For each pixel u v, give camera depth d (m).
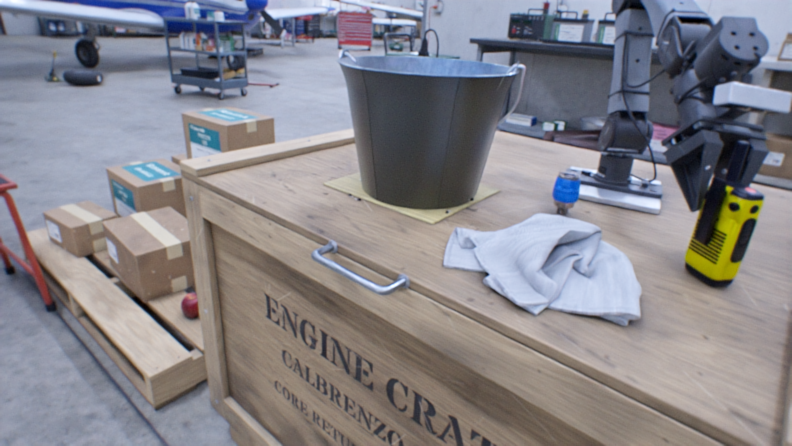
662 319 0.562
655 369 0.479
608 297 0.565
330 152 1.157
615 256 0.623
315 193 0.891
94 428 1.254
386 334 0.708
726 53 0.599
